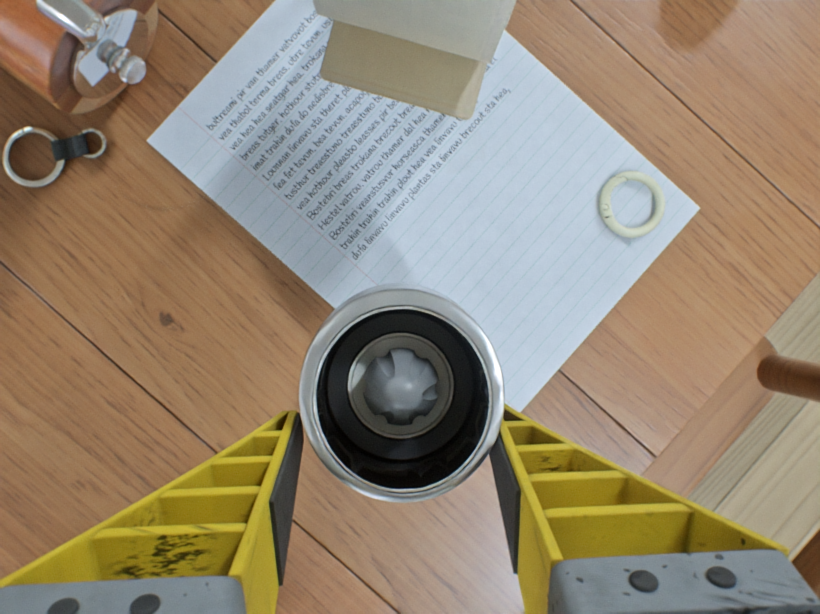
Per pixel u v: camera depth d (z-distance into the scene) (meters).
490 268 0.365
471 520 0.365
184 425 0.360
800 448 1.126
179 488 0.146
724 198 0.371
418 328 0.189
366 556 0.362
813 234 0.373
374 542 0.363
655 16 0.371
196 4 0.362
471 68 0.365
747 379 0.666
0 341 0.356
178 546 0.128
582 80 0.369
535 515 0.129
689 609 0.105
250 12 0.363
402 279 0.364
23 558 0.356
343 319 0.176
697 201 0.371
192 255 0.361
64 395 0.357
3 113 0.358
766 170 0.372
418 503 0.364
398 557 0.363
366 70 0.363
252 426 0.361
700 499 1.119
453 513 0.364
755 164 0.372
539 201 0.367
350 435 0.188
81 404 0.358
